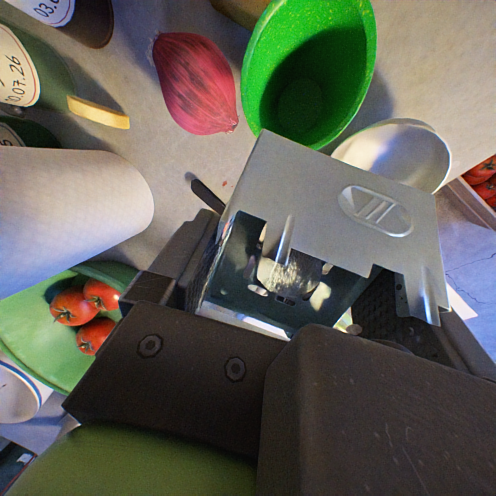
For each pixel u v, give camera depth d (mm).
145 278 61
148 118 282
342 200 82
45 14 212
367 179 90
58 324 441
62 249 213
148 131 289
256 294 130
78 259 242
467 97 222
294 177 82
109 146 308
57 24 223
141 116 283
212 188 302
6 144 268
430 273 76
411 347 80
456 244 1018
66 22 222
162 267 66
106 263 361
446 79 219
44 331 429
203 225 85
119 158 304
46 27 269
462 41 210
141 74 265
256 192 75
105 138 304
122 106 283
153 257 374
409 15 209
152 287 59
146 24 247
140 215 307
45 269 209
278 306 132
